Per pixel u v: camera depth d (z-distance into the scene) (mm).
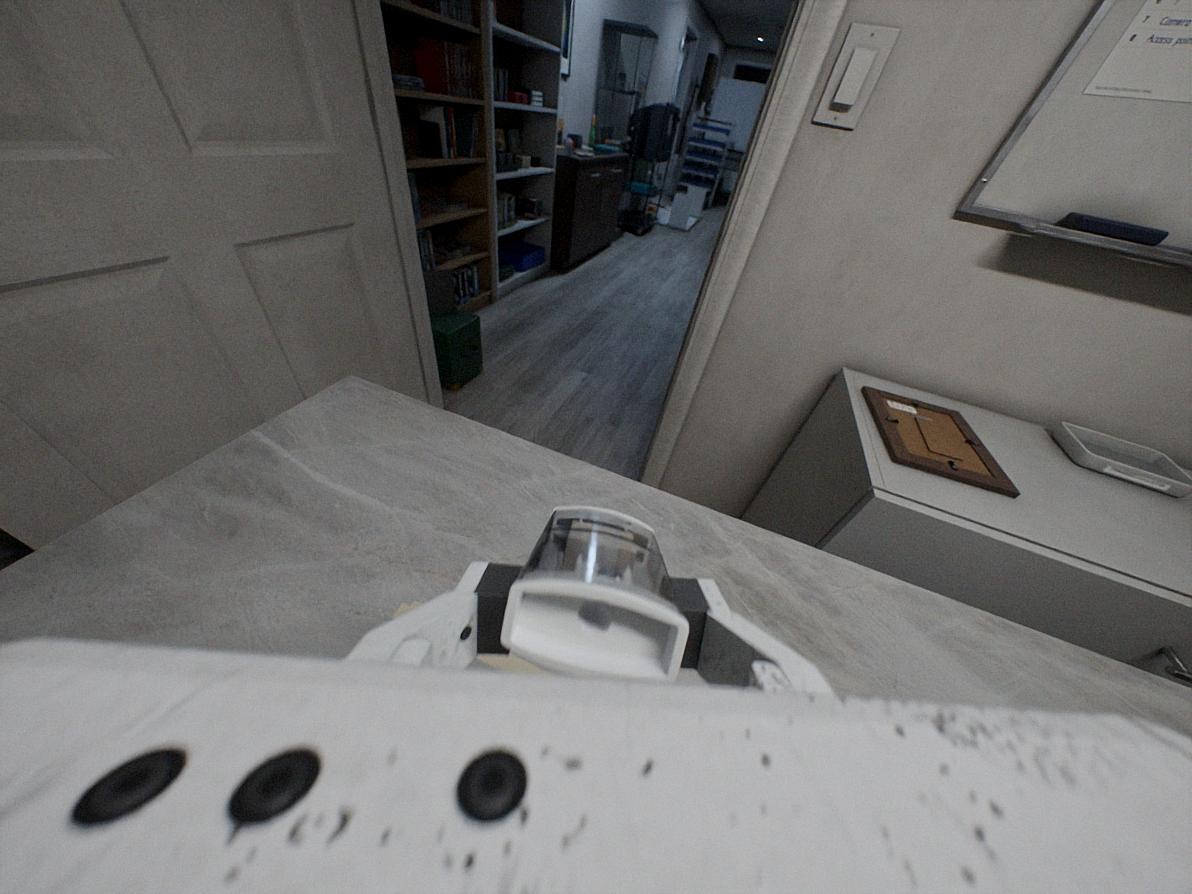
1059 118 548
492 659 323
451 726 50
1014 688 371
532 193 2863
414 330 1332
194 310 741
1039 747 55
